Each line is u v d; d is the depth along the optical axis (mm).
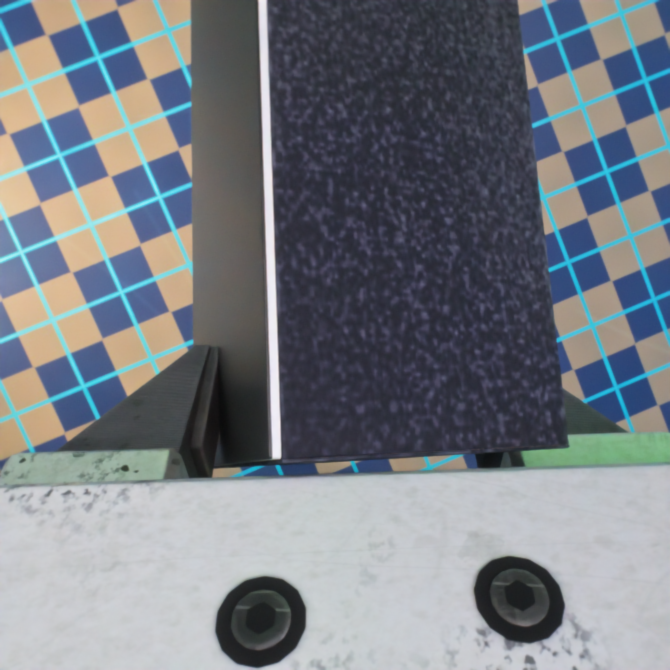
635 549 60
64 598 57
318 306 69
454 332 74
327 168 73
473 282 76
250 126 78
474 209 79
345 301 70
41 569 59
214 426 110
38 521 63
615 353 588
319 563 60
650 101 575
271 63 73
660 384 593
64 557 60
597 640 54
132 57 538
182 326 556
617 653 53
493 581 58
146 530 62
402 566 59
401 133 77
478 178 80
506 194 81
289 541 61
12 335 545
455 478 67
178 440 95
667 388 594
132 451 90
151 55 539
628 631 55
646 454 88
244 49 84
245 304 82
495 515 63
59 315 547
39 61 533
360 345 70
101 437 96
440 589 57
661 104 576
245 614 55
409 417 70
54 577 59
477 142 81
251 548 61
